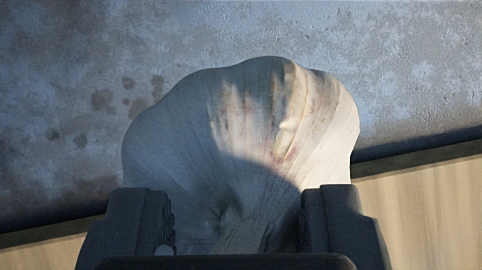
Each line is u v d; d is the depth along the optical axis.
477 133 0.416
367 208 0.406
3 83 0.393
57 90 0.396
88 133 0.405
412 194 0.404
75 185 0.416
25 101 0.397
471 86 0.406
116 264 0.100
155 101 0.401
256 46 0.393
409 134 0.414
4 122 0.401
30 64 0.390
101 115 0.402
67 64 0.391
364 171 0.406
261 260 0.100
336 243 0.150
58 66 0.391
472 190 0.405
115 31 0.386
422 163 0.402
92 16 0.383
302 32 0.391
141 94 0.399
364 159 0.418
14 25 0.383
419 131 0.414
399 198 0.405
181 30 0.388
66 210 0.421
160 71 0.395
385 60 0.398
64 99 0.398
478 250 0.419
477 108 0.410
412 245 0.416
